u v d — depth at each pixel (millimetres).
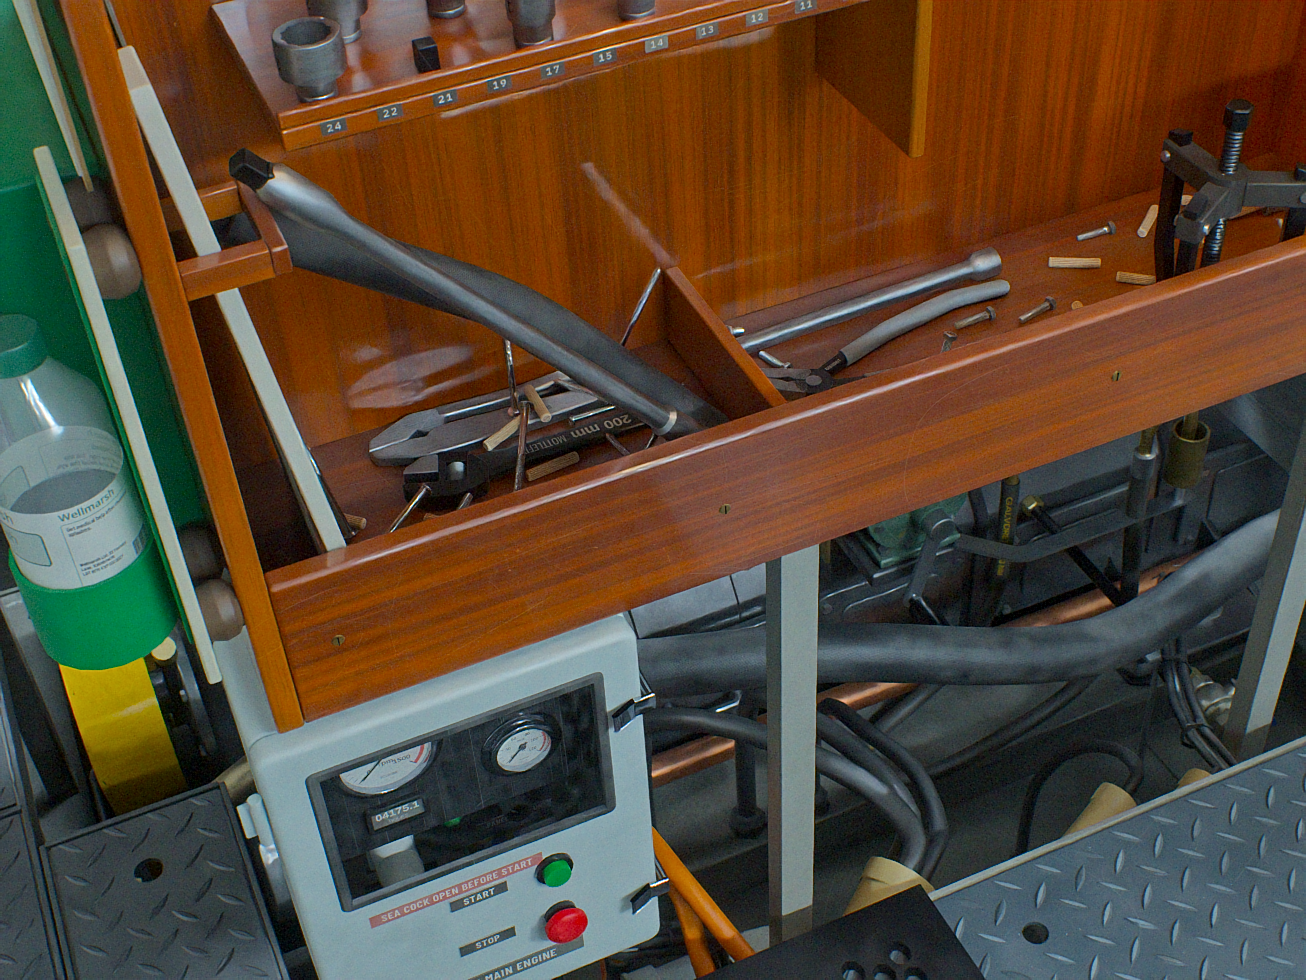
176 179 869
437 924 1271
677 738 2056
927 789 1671
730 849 1960
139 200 843
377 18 1024
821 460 1152
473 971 1325
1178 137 1264
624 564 1135
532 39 981
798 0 1017
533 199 1228
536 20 971
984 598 2002
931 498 1221
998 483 2067
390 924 1248
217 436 945
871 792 1596
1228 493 2208
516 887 1283
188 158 1103
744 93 1246
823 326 1347
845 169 1326
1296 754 1568
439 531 1056
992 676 1562
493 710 1153
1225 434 2156
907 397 1148
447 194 1196
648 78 1206
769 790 1438
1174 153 1268
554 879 1276
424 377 1283
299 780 1120
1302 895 1461
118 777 1748
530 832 1253
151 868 2033
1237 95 1449
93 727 1721
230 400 1226
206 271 885
